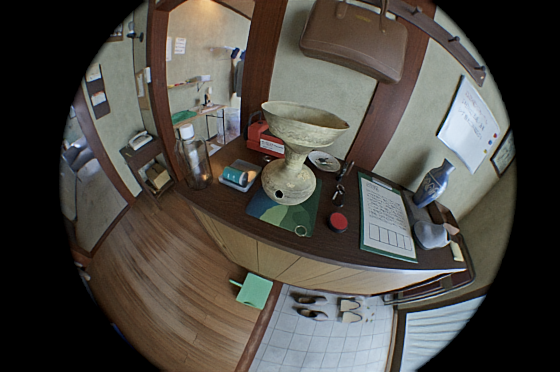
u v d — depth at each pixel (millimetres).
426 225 254
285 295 766
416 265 207
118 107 423
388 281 392
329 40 197
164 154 887
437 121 264
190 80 1124
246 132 422
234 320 537
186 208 1103
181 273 665
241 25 1166
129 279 374
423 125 306
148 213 894
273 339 479
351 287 556
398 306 589
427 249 236
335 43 197
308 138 158
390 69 193
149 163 1034
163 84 565
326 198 344
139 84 476
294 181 245
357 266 221
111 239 473
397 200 393
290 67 356
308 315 643
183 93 1138
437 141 305
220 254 896
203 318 473
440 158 332
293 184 243
